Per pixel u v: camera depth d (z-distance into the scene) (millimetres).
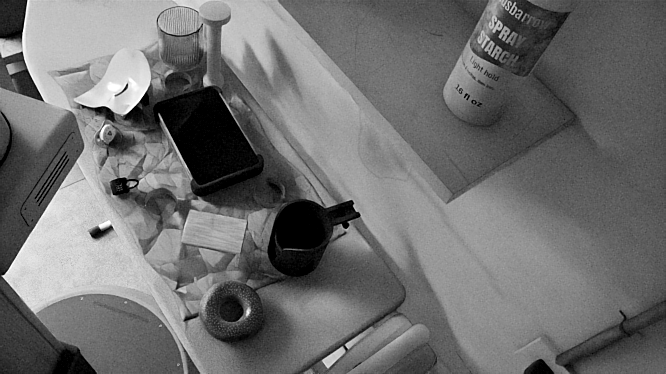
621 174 544
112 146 984
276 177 1033
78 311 1424
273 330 873
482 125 518
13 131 587
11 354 593
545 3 388
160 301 861
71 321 1405
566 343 724
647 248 554
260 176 1027
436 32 582
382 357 758
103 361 1368
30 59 1067
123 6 1202
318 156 1077
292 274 922
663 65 459
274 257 933
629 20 466
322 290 929
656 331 588
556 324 725
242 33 1110
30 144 583
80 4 1179
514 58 437
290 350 860
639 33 464
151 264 888
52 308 1412
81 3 1182
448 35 583
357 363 814
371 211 1003
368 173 953
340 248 980
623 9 466
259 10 1010
